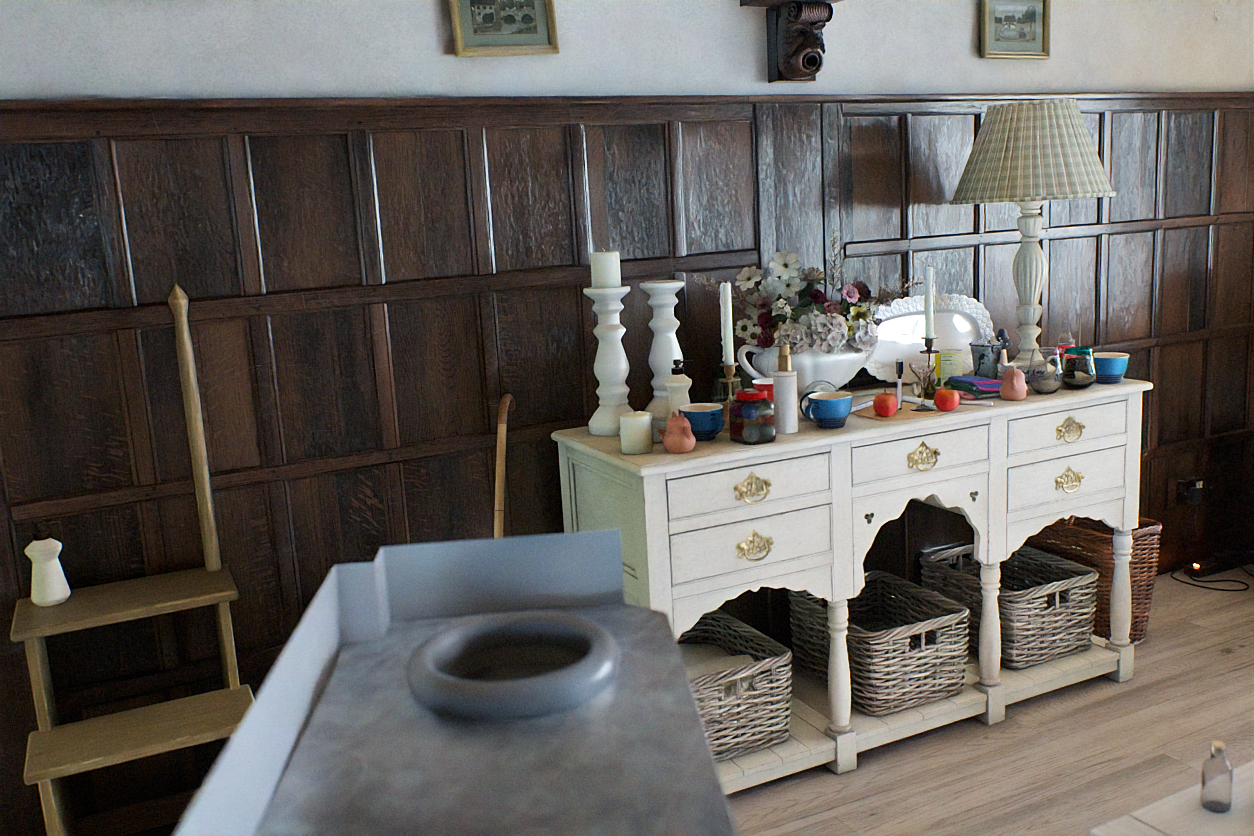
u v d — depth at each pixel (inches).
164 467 96.95
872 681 110.49
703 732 41.93
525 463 112.01
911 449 105.68
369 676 48.97
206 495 95.53
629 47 111.29
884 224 127.56
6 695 93.62
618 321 105.55
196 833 30.94
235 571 101.00
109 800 98.95
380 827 36.58
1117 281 145.58
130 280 93.33
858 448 102.67
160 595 90.93
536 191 108.41
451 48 103.43
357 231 101.13
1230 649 131.14
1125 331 147.62
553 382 112.24
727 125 116.72
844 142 123.46
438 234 104.65
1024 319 123.29
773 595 127.69
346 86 99.77
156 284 94.61
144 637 98.28
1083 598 122.67
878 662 110.28
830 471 101.62
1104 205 142.03
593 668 45.65
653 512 94.05
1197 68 147.51
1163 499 155.94
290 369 100.47
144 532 96.87
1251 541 165.42
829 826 98.77
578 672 45.13
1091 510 117.98
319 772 40.53
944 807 100.78
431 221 104.20
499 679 53.93
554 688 44.21
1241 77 151.54
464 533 110.31
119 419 94.79
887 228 127.84
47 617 87.12
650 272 114.66
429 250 104.48
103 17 90.56
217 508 99.48
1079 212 140.91
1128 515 120.56
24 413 91.55
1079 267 142.24
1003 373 118.49
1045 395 113.65
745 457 96.44
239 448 99.58
